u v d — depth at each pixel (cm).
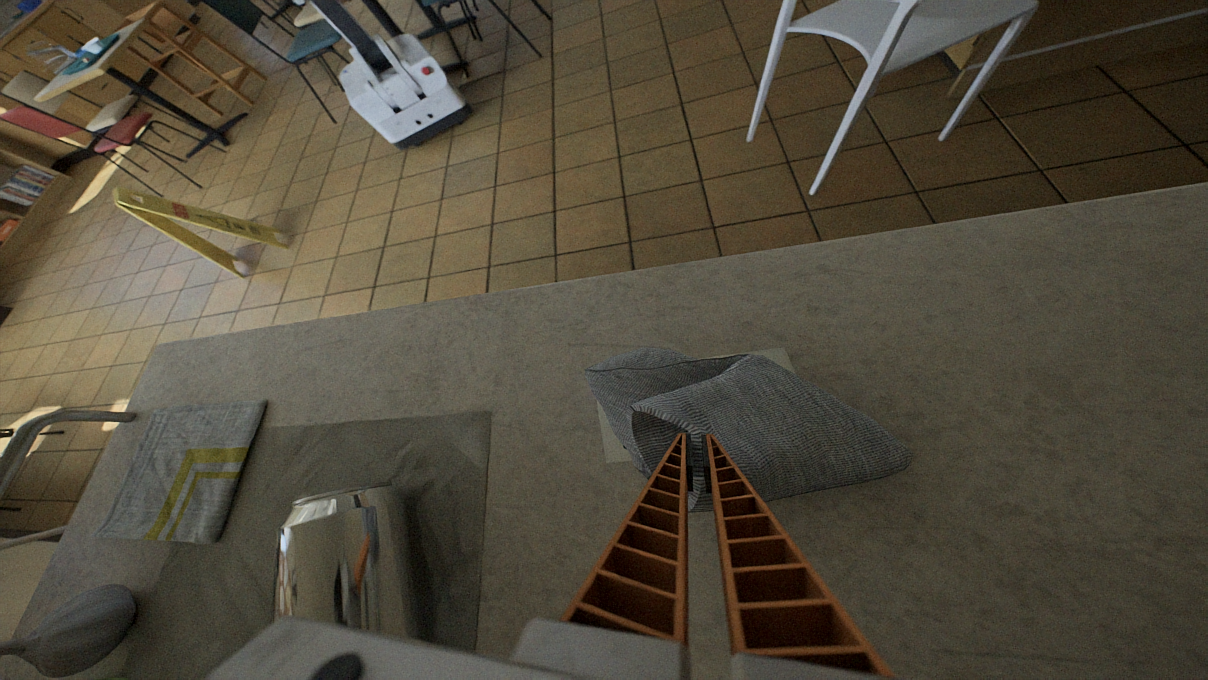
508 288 156.9
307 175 249.2
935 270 22.1
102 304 260.0
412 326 32.7
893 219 120.8
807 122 146.6
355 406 30.9
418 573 23.6
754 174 143.9
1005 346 19.5
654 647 6.2
